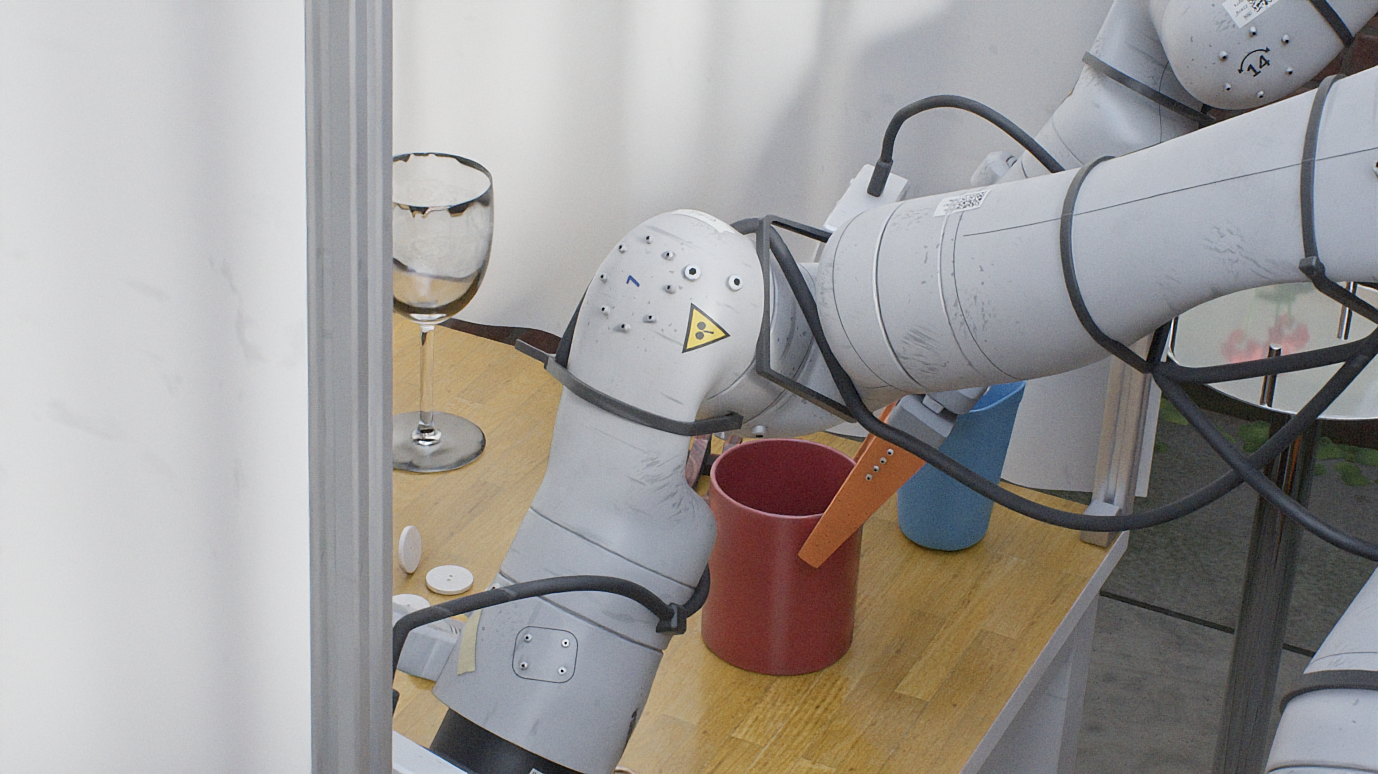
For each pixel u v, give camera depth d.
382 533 0.801
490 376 1.793
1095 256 0.973
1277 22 1.307
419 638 1.103
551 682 1.071
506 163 1.795
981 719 1.506
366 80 0.728
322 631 0.811
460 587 1.582
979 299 1.004
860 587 1.608
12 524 0.819
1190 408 1.000
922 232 1.023
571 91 1.758
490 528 1.641
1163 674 2.993
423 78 1.785
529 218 1.812
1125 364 1.628
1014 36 1.600
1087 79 1.382
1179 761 2.863
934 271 1.014
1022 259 0.993
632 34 1.699
